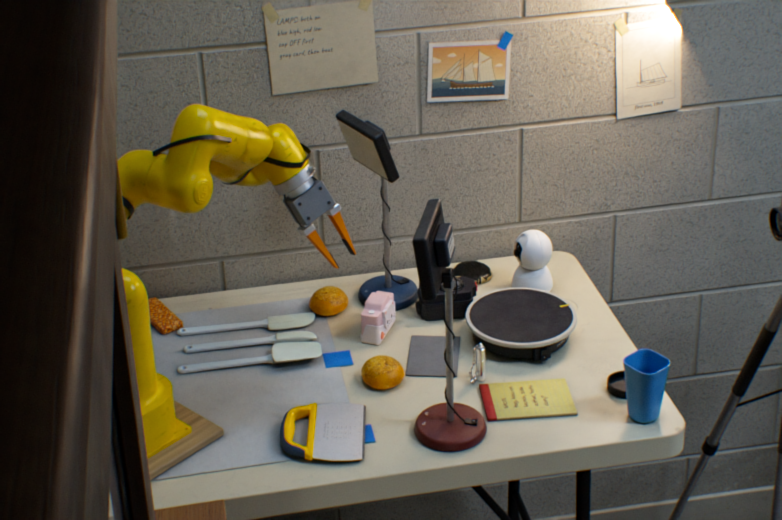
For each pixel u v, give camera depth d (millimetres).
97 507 119
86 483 112
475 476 2009
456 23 2377
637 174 2583
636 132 2542
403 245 2555
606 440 2036
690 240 2674
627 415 2094
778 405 2904
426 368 2230
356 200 2493
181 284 2502
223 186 2430
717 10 2462
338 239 2522
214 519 1819
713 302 2752
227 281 2518
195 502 1936
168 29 2282
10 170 153
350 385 2197
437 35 2379
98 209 160
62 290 131
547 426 2074
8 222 141
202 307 2451
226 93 2352
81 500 109
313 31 2330
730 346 2810
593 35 2437
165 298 2487
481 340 2271
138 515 634
